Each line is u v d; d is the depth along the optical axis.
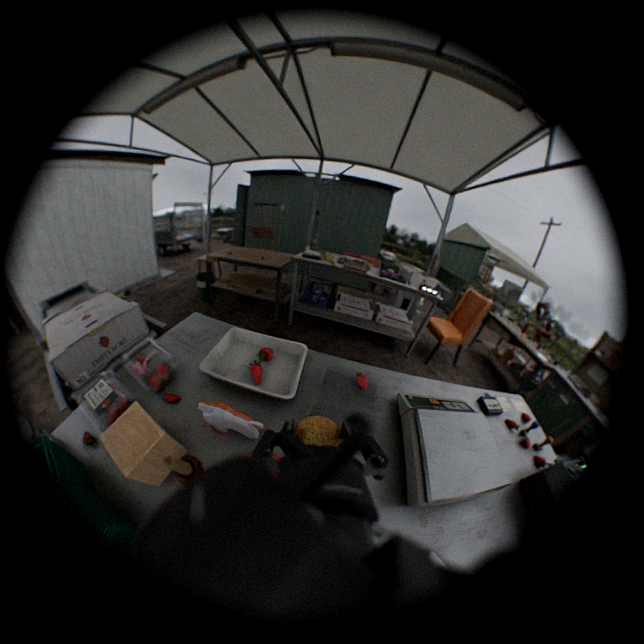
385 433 0.340
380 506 0.195
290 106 0.620
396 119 0.747
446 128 0.622
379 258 4.056
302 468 0.096
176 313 1.911
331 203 2.854
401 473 0.252
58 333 0.197
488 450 0.207
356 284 3.583
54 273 0.743
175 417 0.276
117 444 0.123
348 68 0.395
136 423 0.165
